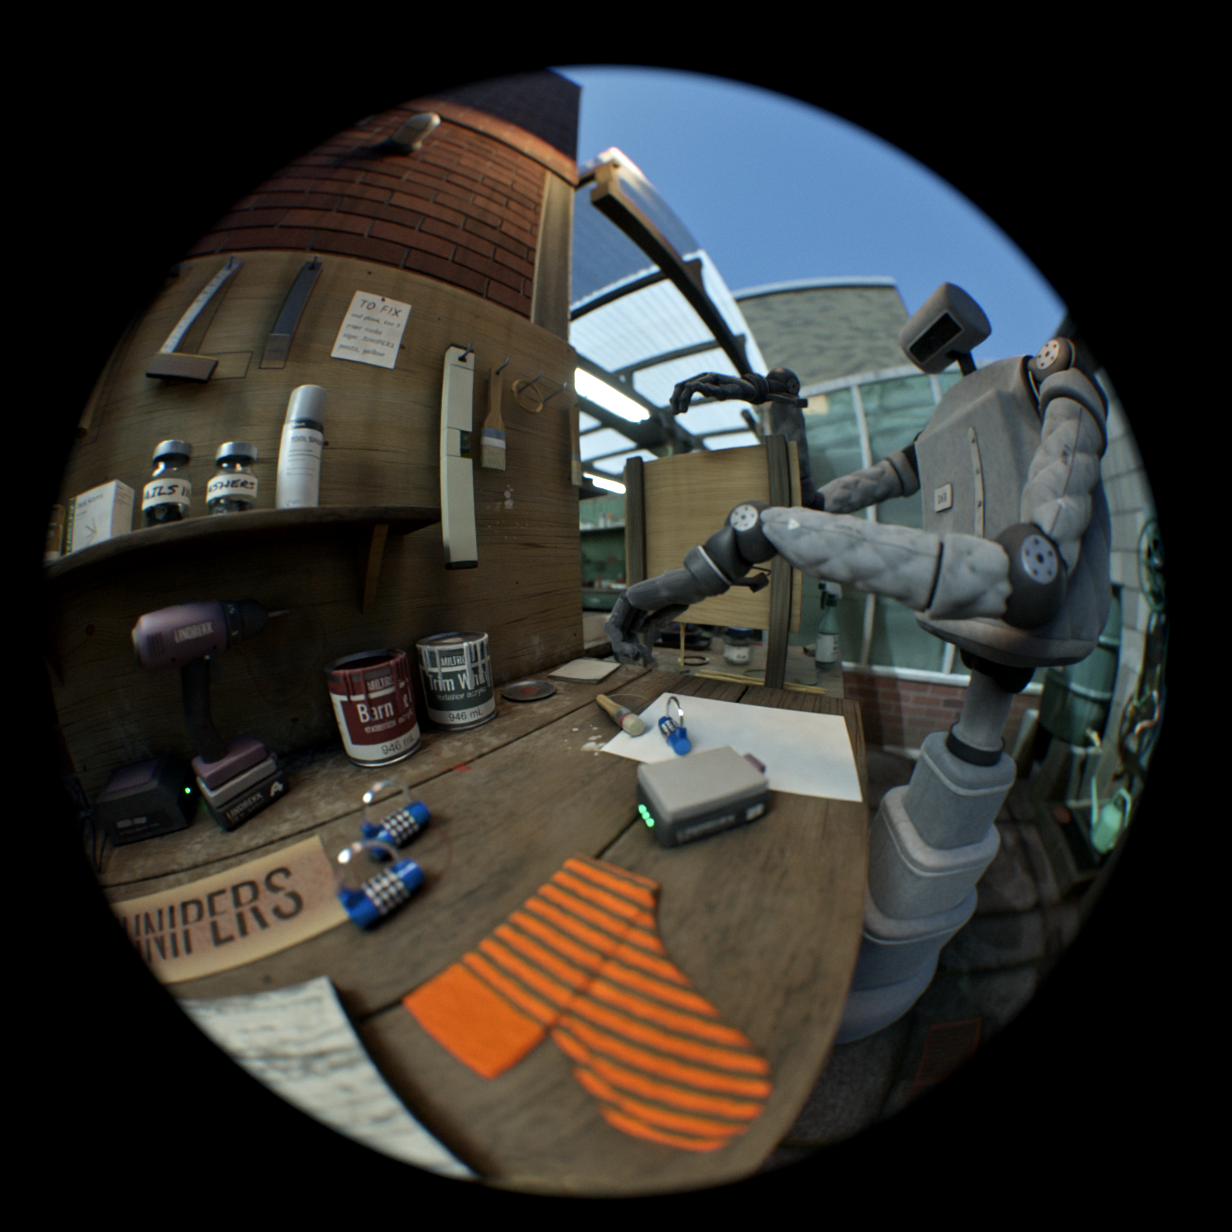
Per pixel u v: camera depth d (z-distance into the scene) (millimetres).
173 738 165
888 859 396
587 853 230
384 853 194
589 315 1661
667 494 692
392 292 299
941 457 329
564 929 152
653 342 1951
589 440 3966
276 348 187
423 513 344
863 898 140
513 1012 95
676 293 1399
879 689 1613
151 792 86
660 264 863
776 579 570
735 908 165
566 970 123
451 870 201
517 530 618
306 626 339
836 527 251
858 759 306
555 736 426
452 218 319
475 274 437
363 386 333
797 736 380
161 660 114
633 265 1176
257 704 280
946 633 344
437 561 495
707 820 229
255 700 278
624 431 3691
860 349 3142
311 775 284
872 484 539
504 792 307
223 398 165
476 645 440
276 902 113
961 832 288
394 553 435
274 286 134
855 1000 290
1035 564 105
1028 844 416
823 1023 65
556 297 629
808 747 351
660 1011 97
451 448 431
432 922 151
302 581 328
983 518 250
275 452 260
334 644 374
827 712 436
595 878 194
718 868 203
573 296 1457
